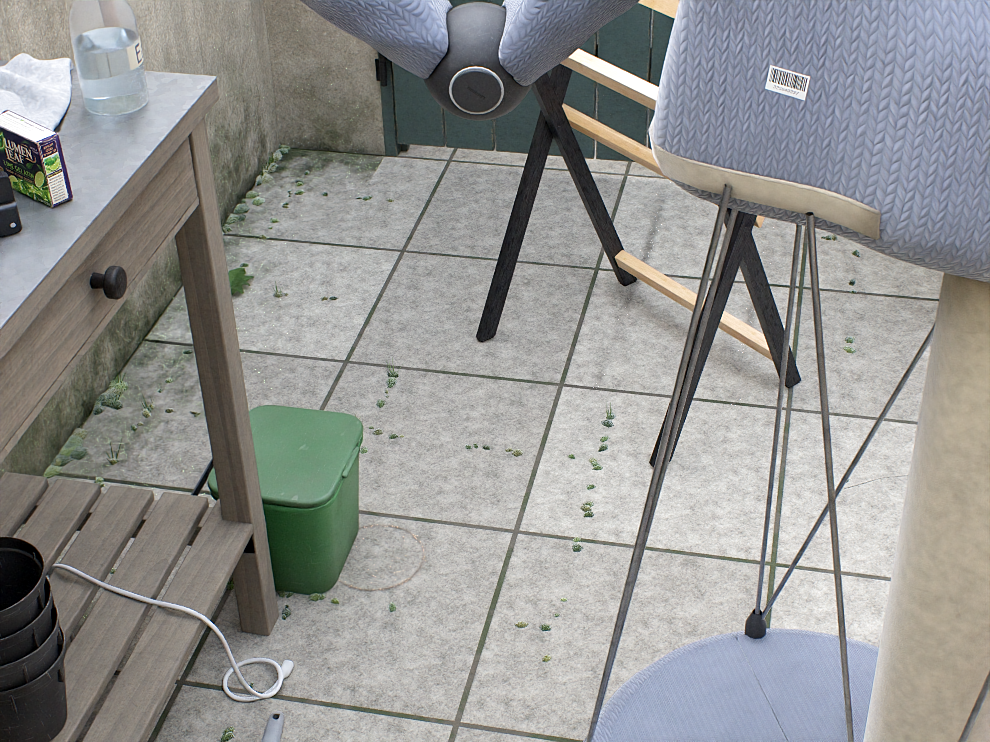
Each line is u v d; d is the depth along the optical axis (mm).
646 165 2530
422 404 2665
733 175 1143
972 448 1218
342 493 2244
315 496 2155
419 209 3234
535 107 3272
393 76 3302
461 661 2163
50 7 2388
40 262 1418
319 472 2198
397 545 2366
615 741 1802
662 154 1175
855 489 2449
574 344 2805
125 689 1842
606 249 2886
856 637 2183
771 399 2652
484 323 2801
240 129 3231
